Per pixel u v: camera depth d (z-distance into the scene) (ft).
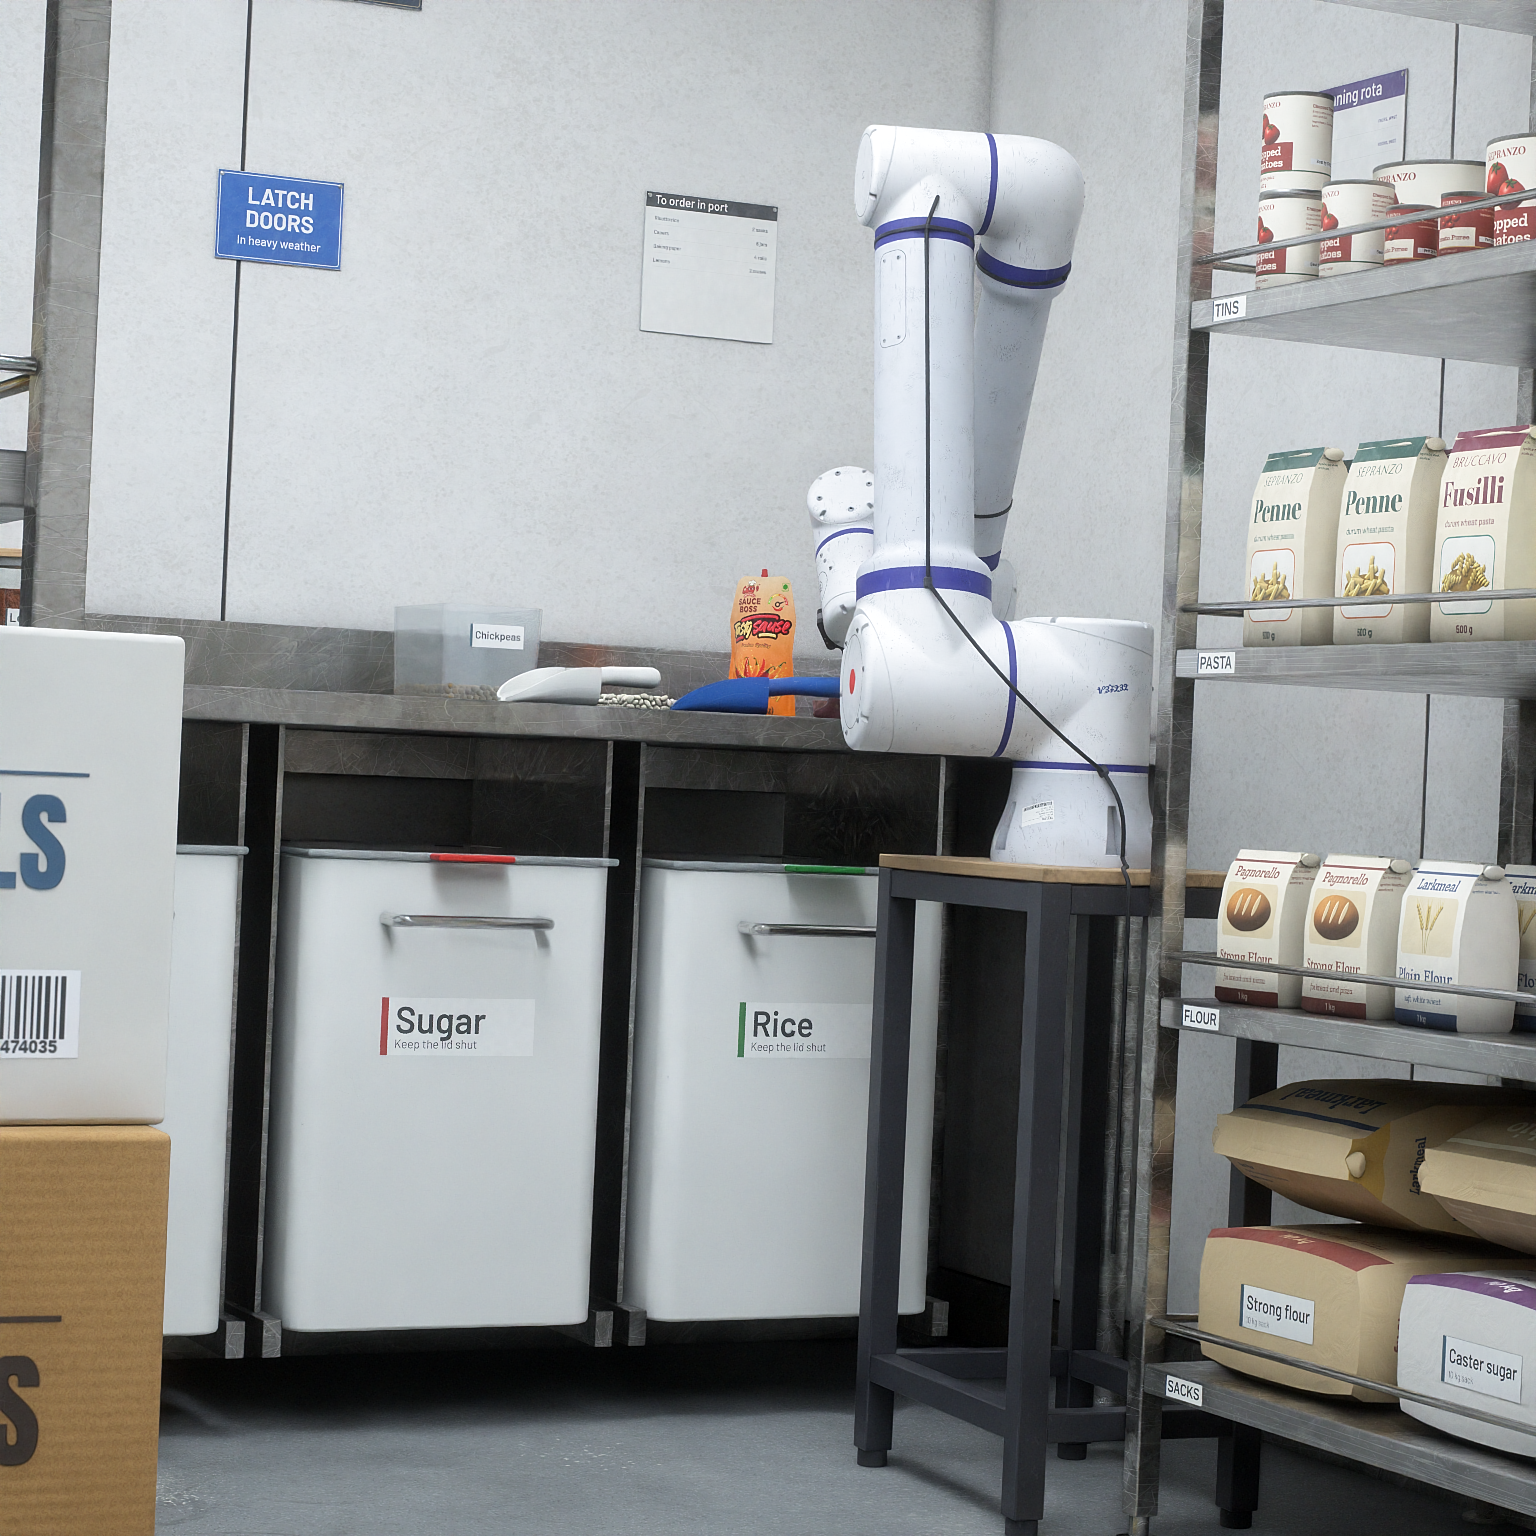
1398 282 11.759
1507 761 13.615
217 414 15.957
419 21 16.333
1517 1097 12.461
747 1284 15.029
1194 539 12.914
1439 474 11.983
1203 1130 15.592
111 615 15.693
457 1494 13.276
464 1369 16.047
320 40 16.128
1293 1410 12.050
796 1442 14.626
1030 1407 12.919
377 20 16.245
